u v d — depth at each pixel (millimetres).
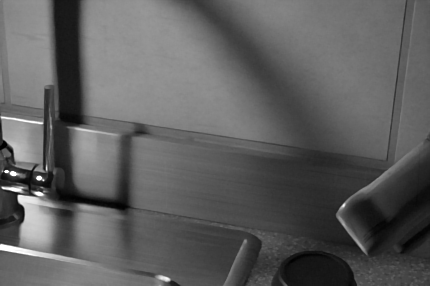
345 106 913
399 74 884
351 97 907
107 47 954
